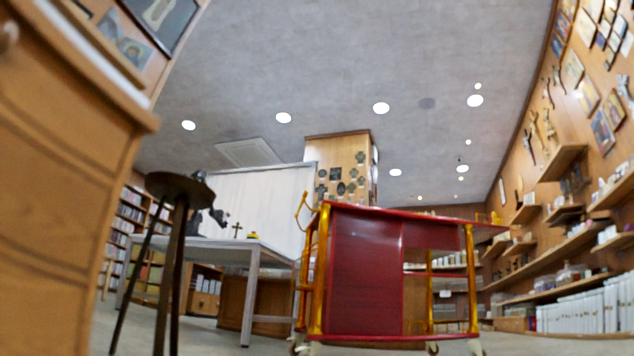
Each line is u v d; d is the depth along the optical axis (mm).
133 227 5488
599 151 1686
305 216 2952
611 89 1399
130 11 857
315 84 3390
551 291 2158
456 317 5341
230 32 2726
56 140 293
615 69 1318
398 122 3919
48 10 253
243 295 2842
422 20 2450
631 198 1311
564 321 1828
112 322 1440
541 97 2705
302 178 3165
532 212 3218
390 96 3469
